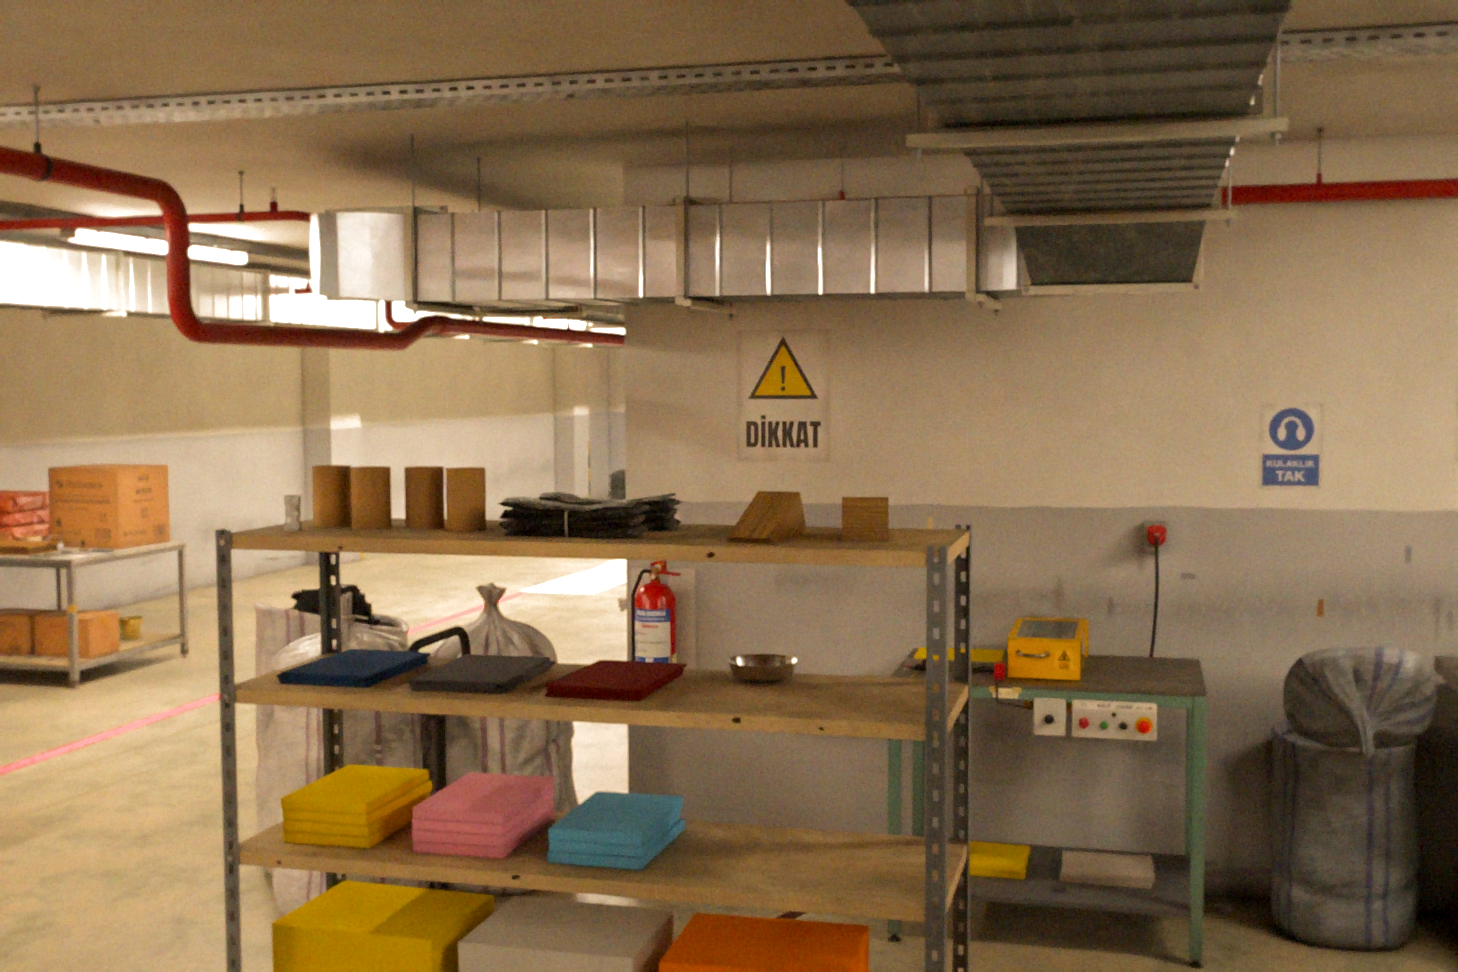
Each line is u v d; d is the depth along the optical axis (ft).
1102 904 16.374
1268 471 17.988
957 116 8.562
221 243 28.430
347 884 11.775
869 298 17.185
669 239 16.568
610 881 9.974
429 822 10.551
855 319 19.094
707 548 9.666
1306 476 17.886
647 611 19.394
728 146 18.030
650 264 16.639
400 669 11.125
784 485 19.454
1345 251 17.631
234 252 28.942
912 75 7.417
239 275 33.847
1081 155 10.048
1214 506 18.168
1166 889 16.851
